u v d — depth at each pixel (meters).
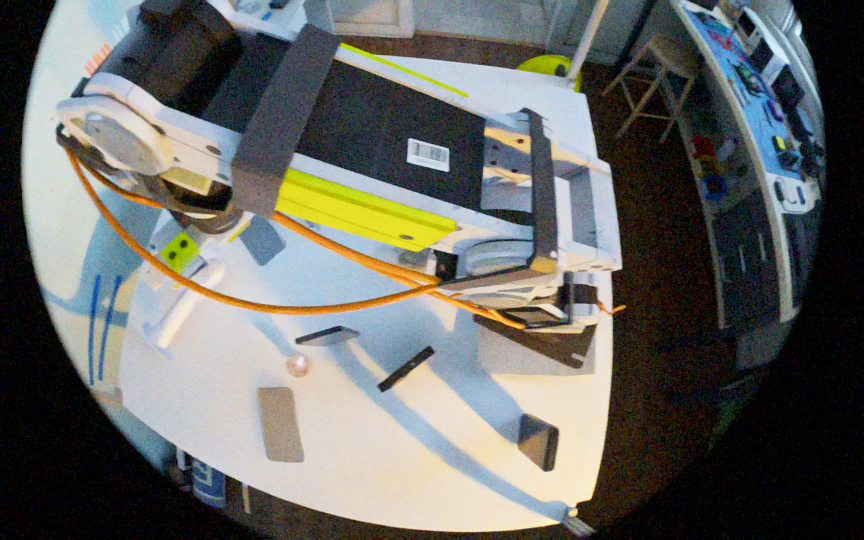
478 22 2.265
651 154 1.677
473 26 2.237
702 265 1.317
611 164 1.639
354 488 0.363
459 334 0.509
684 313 1.200
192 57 0.108
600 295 0.539
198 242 0.246
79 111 0.083
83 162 0.121
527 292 0.193
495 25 2.251
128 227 0.794
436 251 0.232
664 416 0.946
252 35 0.130
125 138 0.088
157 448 0.653
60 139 0.099
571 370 0.458
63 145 0.104
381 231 0.133
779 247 0.567
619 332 1.190
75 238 0.557
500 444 0.409
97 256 0.645
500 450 0.403
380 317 0.523
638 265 1.345
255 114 0.107
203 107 0.120
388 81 0.144
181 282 0.142
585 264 0.153
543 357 0.473
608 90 1.839
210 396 0.425
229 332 0.494
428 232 0.125
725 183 1.275
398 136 0.133
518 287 0.181
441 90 0.151
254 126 0.105
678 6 1.164
